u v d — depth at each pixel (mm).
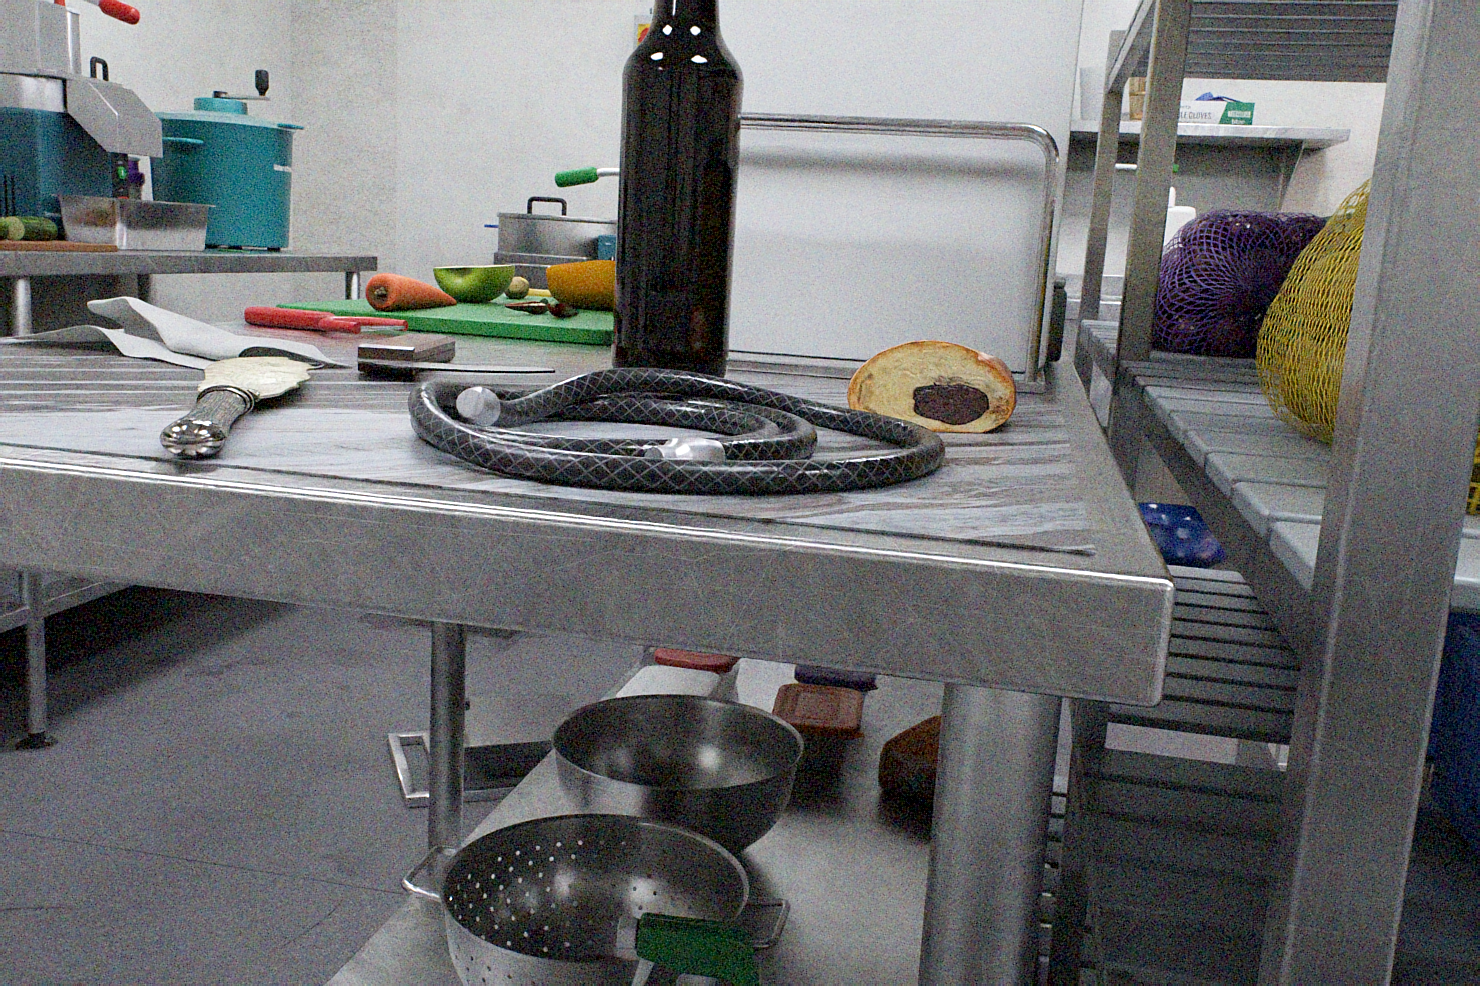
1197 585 1995
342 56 4187
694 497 447
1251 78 1960
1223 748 2791
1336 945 384
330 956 1805
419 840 2157
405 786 2312
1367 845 377
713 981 889
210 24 3807
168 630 3159
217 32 3842
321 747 2513
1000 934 428
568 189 4106
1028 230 918
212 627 3200
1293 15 1471
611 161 4063
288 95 4229
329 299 4337
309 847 2112
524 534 414
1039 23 894
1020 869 425
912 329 946
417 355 760
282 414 579
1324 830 379
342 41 4178
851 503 453
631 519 412
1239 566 541
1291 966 388
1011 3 896
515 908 1298
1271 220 1357
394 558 425
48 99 2652
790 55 932
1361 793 375
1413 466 358
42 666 2419
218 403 515
